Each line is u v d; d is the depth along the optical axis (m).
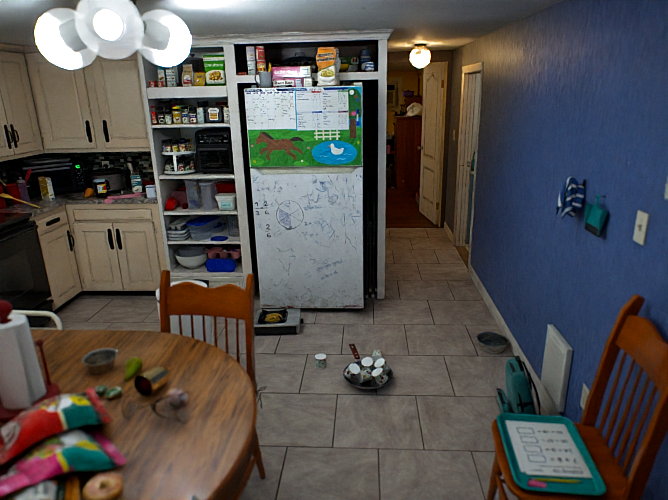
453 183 5.691
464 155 5.257
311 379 3.092
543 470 1.699
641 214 1.790
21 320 1.543
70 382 1.749
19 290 3.497
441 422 2.665
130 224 4.150
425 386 2.989
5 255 3.362
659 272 1.690
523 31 3.144
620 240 1.949
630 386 1.878
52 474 1.197
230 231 4.273
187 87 3.769
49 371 1.823
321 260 3.854
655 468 1.716
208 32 3.470
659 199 1.689
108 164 4.641
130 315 4.052
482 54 4.254
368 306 4.107
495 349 3.306
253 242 4.318
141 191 4.373
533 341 2.970
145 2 2.277
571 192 2.264
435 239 5.868
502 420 1.955
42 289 3.745
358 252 3.814
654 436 1.476
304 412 2.776
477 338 3.402
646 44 1.764
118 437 1.461
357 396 2.909
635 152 1.838
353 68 3.881
